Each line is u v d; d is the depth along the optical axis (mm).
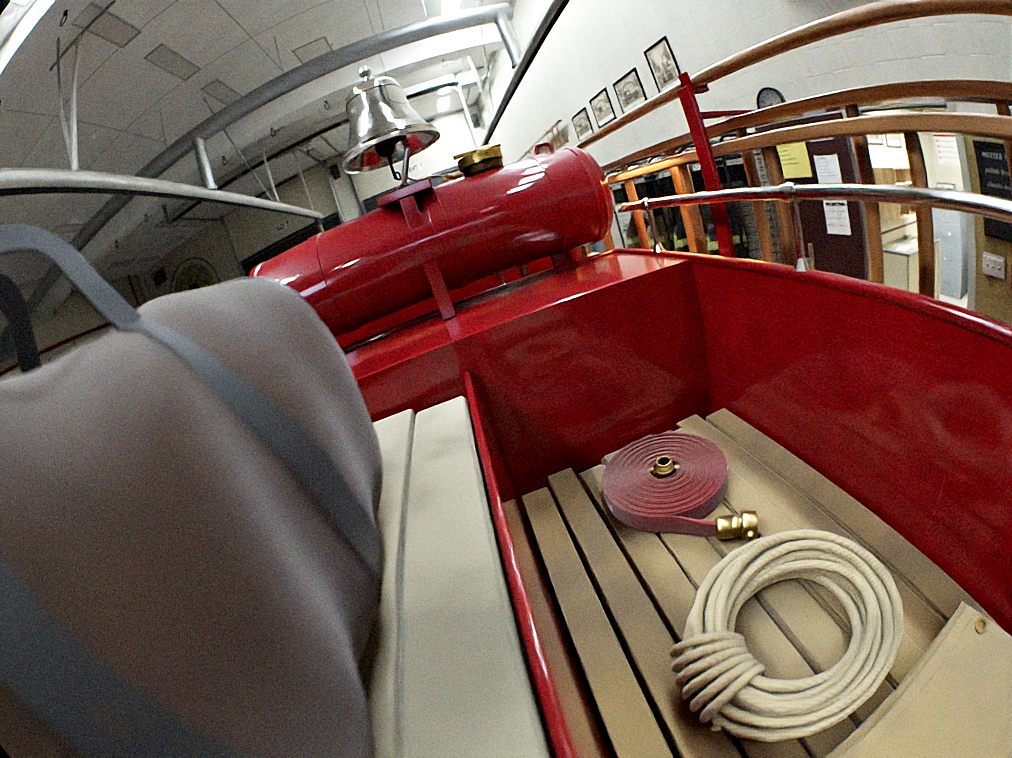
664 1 2382
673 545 608
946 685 107
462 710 217
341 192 11658
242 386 242
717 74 533
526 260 1108
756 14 1641
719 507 631
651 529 637
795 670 316
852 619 297
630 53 3397
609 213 1040
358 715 148
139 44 1847
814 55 1452
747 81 2211
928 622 233
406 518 493
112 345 147
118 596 67
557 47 4799
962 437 258
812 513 525
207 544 119
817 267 2397
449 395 844
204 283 11464
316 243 949
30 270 3673
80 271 158
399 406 831
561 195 976
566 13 3977
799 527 517
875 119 289
